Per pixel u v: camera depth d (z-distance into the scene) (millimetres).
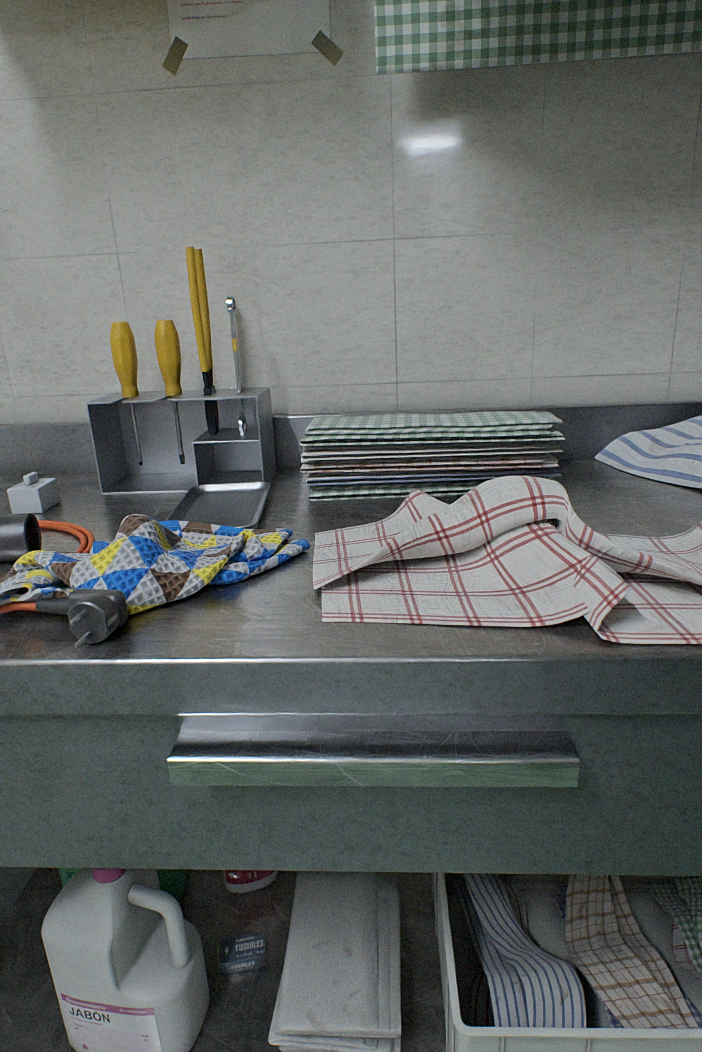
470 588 581
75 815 562
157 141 919
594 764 516
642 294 948
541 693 484
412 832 547
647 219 916
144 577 564
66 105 911
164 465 1016
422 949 1021
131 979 847
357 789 536
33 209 957
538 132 890
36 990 986
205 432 965
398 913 1073
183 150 921
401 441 841
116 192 943
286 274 966
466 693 488
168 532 663
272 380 1017
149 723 527
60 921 836
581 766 517
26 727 535
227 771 496
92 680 502
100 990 838
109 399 913
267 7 860
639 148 889
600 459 985
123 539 580
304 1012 870
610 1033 706
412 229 937
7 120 921
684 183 899
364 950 946
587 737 508
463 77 874
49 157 933
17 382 1041
